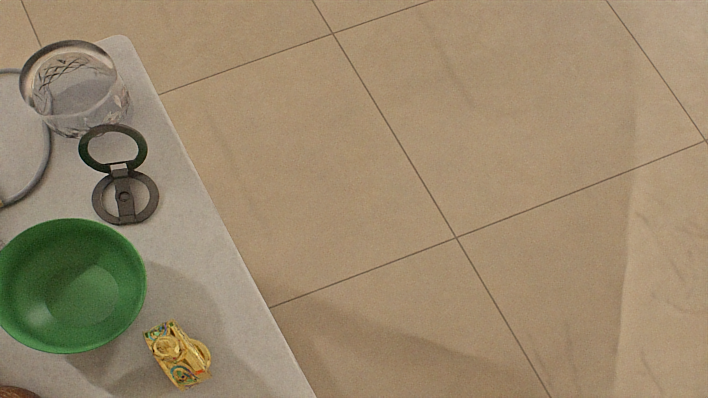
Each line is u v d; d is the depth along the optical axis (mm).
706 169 1672
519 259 1622
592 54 1746
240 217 1650
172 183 881
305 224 1645
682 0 1784
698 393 1543
